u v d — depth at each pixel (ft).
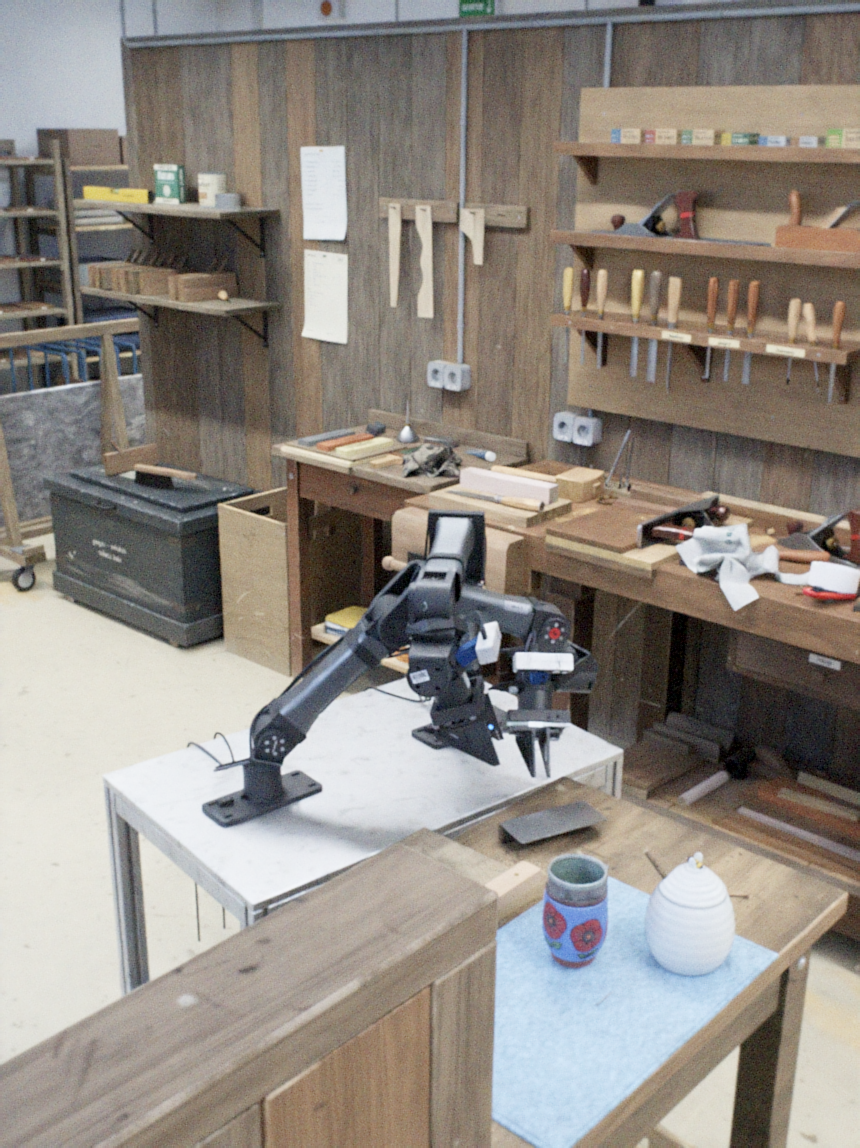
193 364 16.430
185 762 7.104
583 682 6.799
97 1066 2.416
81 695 14.033
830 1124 8.108
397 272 13.497
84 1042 2.479
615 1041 4.906
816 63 10.111
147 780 6.907
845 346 10.036
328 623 13.969
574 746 7.327
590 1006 5.099
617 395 11.979
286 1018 2.550
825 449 10.700
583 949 5.233
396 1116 2.874
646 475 12.132
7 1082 2.374
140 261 16.133
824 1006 9.192
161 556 15.066
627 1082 4.697
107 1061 2.429
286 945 2.776
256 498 15.014
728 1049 5.626
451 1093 3.023
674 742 11.295
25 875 10.692
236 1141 2.485
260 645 14.750
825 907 5.782
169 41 15.156
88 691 14.133
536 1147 4.413
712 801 10.639
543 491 10.787
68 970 9.506
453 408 13.586
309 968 2.701
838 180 10.083
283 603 14.274
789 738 11.762
